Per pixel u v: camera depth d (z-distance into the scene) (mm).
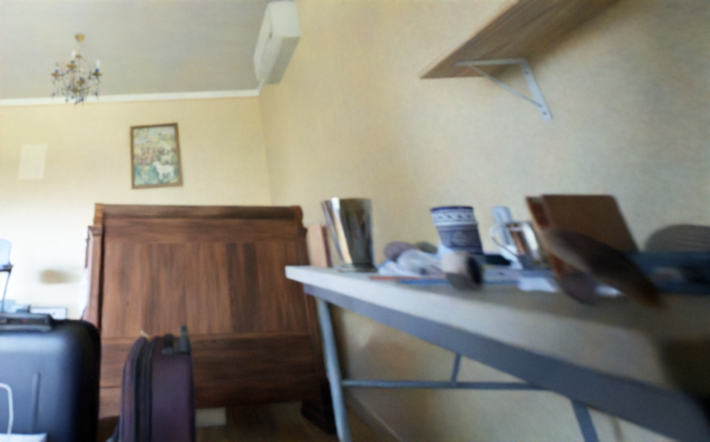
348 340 2183
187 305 2034
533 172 923
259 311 2079
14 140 4948
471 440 1187
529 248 608
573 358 210
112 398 1807
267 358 1984
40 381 1094
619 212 445
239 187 4464
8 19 3410
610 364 190
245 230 2225
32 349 1131
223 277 2118
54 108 5081
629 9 705
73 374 1094
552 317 223
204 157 4642
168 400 920
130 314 1974
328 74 2309
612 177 747
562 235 269
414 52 1399
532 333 235
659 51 662
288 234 2256
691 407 184
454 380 766
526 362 279
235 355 1966
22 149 4889
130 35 3673
